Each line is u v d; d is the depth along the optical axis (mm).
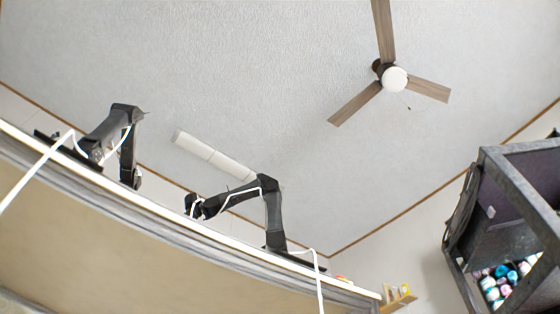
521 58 1854
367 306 822
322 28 1896
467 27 1771
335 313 916
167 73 2172
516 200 647
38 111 2329
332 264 3726
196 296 824
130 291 821
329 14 1827
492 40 1804
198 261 707
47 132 2274
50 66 2098
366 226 3383
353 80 2152
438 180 2821
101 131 746
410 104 2257
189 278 759
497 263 1052
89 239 660
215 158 2690
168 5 1804
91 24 1869
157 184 2835
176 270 735
